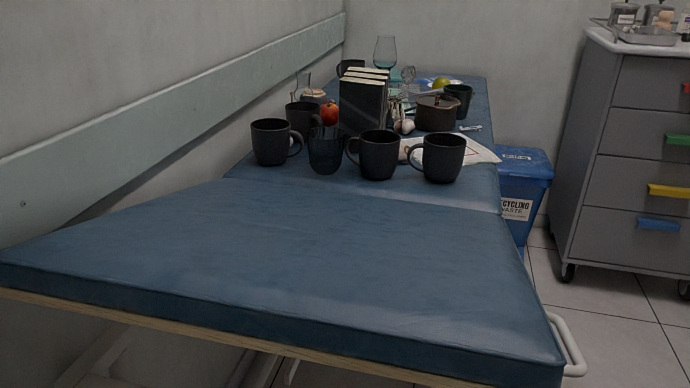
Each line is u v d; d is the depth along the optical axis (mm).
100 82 713
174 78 899
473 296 511
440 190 1021
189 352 1098
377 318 454
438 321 450
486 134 1356
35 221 612
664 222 1647
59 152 636
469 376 432
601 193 1675
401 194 1006
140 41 790
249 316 471
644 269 1756
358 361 456
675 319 1725
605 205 1689
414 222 799
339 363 461
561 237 1869
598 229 1732
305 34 1577
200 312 482
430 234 736
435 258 623
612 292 1857
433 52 2070
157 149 851
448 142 1081
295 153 1109
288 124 1119
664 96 1500
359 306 466
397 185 1040
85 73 681
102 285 504
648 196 1641
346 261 588
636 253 1736
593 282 1911
